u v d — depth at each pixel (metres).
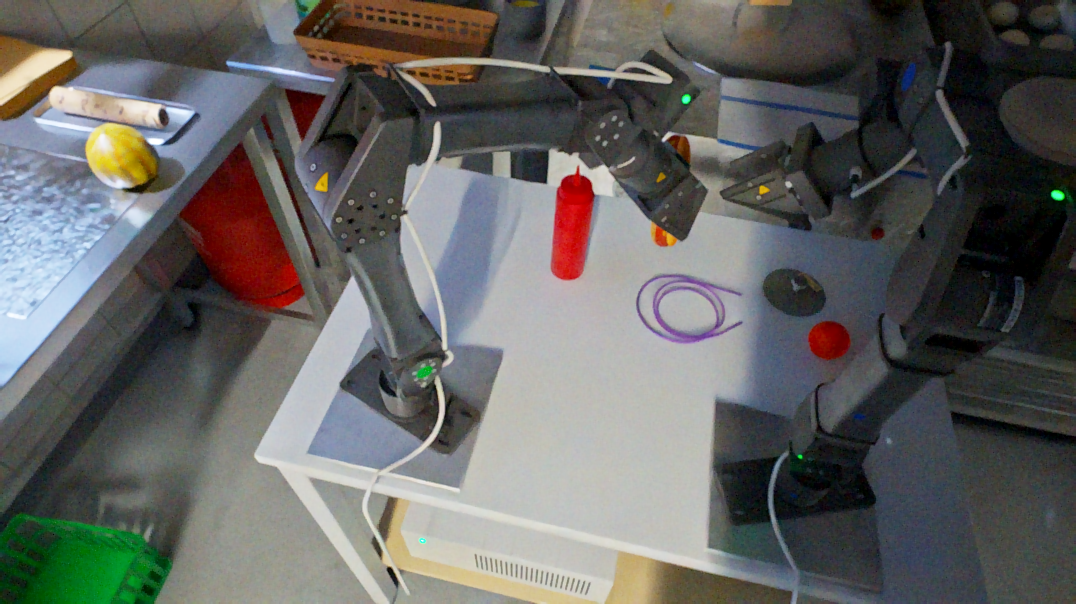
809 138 0.723
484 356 0.883
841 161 0.688
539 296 0.969
